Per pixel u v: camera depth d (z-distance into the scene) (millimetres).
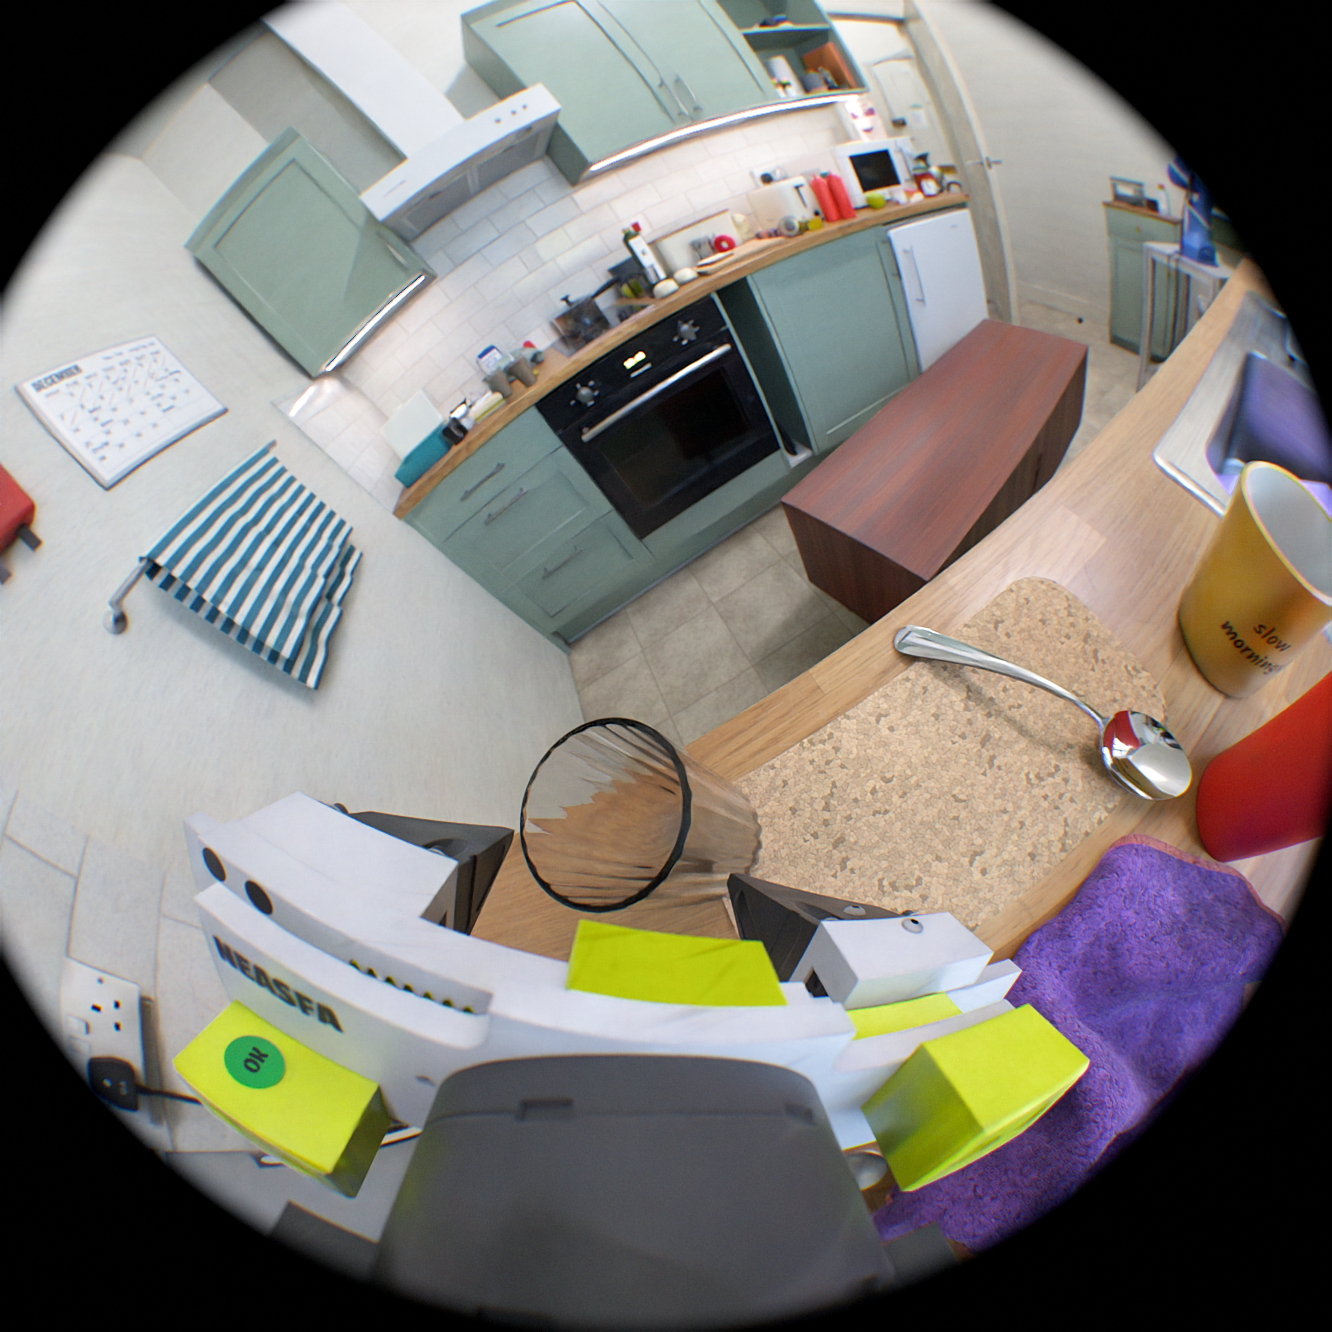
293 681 537
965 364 817
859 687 202
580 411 1071
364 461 1061
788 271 914
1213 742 64
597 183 965
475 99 585
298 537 599
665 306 921
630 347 981
